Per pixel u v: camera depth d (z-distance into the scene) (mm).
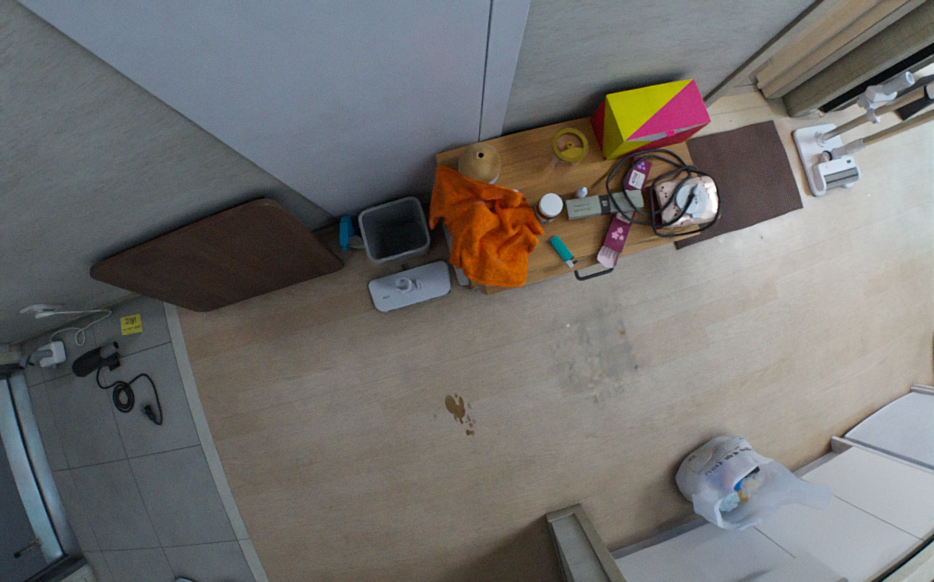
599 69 838
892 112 1596
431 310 1546
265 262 1275
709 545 1250
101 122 488
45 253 801
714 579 1079
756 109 1580
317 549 1512
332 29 488
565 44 707
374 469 1525
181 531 1507
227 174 827
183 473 1516
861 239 1571
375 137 865
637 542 1523
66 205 652
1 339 1340
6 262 739
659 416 1540
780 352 1551
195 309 1466
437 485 1526
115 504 1505
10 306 1023
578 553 1220
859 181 1580
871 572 787
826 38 1123
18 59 306
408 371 1538
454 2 503
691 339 1550
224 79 506
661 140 986
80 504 1502
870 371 1552
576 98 972
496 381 1540
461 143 1045
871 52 1052
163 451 1519
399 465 1527
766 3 642
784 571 911
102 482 1508
